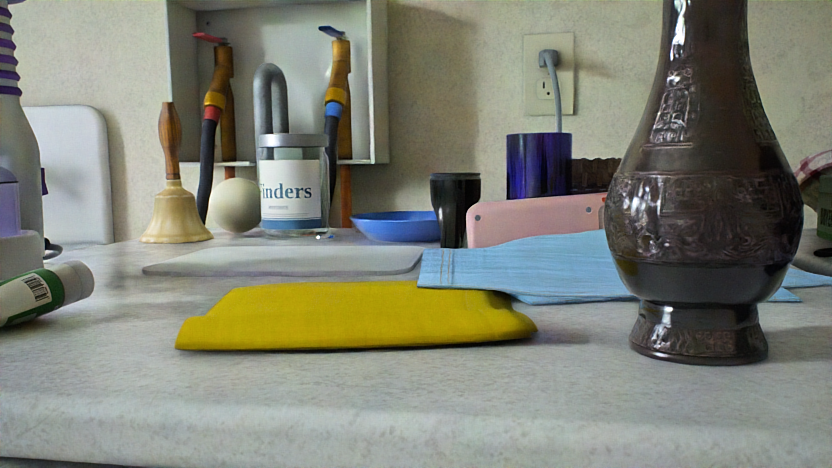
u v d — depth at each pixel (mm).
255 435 252
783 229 283
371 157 986
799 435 223
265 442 252
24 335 372
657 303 312
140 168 1152
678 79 297
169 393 273
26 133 544
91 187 1142
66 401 270
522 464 235
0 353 336
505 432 237
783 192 283
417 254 646
